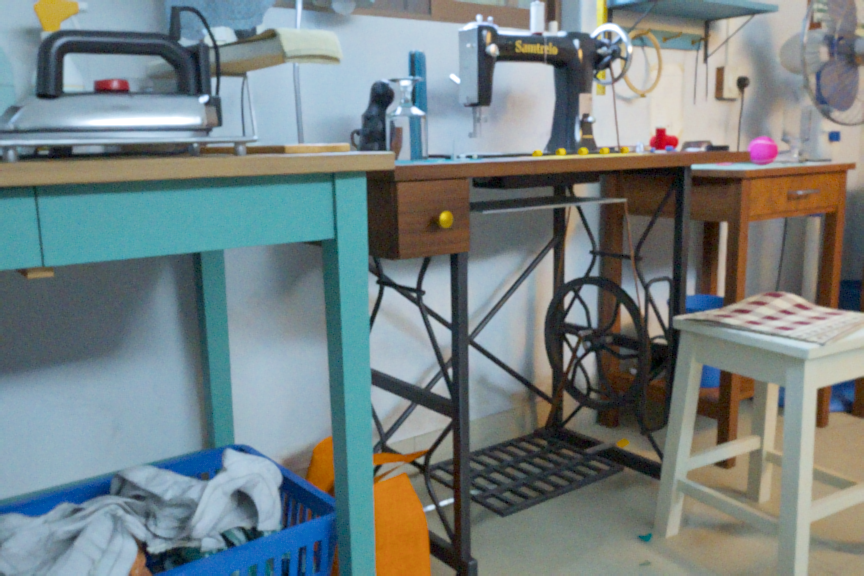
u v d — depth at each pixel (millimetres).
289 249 1617
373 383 1586
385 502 1346
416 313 1832
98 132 875
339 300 1035
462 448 1378
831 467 1928
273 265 1601
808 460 1350
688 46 2260
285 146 1025
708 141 2174
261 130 1547
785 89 2606
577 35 1629
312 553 1136
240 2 1146
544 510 1734
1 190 788
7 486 1362
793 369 1342
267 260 1592
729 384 1889
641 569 1490
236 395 1592
